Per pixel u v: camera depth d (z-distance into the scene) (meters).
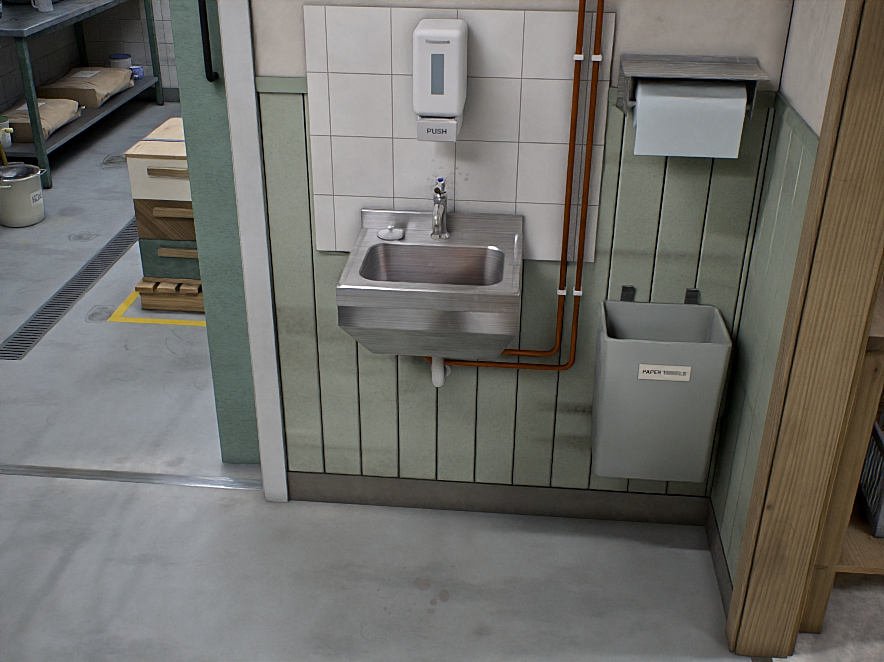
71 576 2.568
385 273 2.369
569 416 2.651
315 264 2.510
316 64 2.264
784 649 2.323
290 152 2.378
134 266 4.358
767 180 2.267
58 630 2.397
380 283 2.136
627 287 2.451
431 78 2.110
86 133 6.202
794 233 2.019
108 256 4.454
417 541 2.706
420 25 2.109
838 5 1.809
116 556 2.640
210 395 3.384
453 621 2.436
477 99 2.268
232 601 2.491
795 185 2.032
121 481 2.938
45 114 5.460
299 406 2.715
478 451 2.730
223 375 2.863
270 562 2.624
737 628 2.316
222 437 2.966
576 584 2.558
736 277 2.423
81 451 3.077
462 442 2.722
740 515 2.366
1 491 2.890
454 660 2.322
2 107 5.849
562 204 2.367
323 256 2.498
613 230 2.398
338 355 2.629
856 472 2.184
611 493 2.752
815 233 1.852
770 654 2.334
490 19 2.183
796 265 1.943
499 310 2.112
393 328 2.158
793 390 2.002
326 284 2.534
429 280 2.372
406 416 2.698
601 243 2.413
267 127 2.354
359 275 2.173
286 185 2.418
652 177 2.326
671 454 2.418
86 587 2.532
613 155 2.309
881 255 1.853
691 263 2.417
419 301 2.120
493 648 2.357
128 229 4.751
